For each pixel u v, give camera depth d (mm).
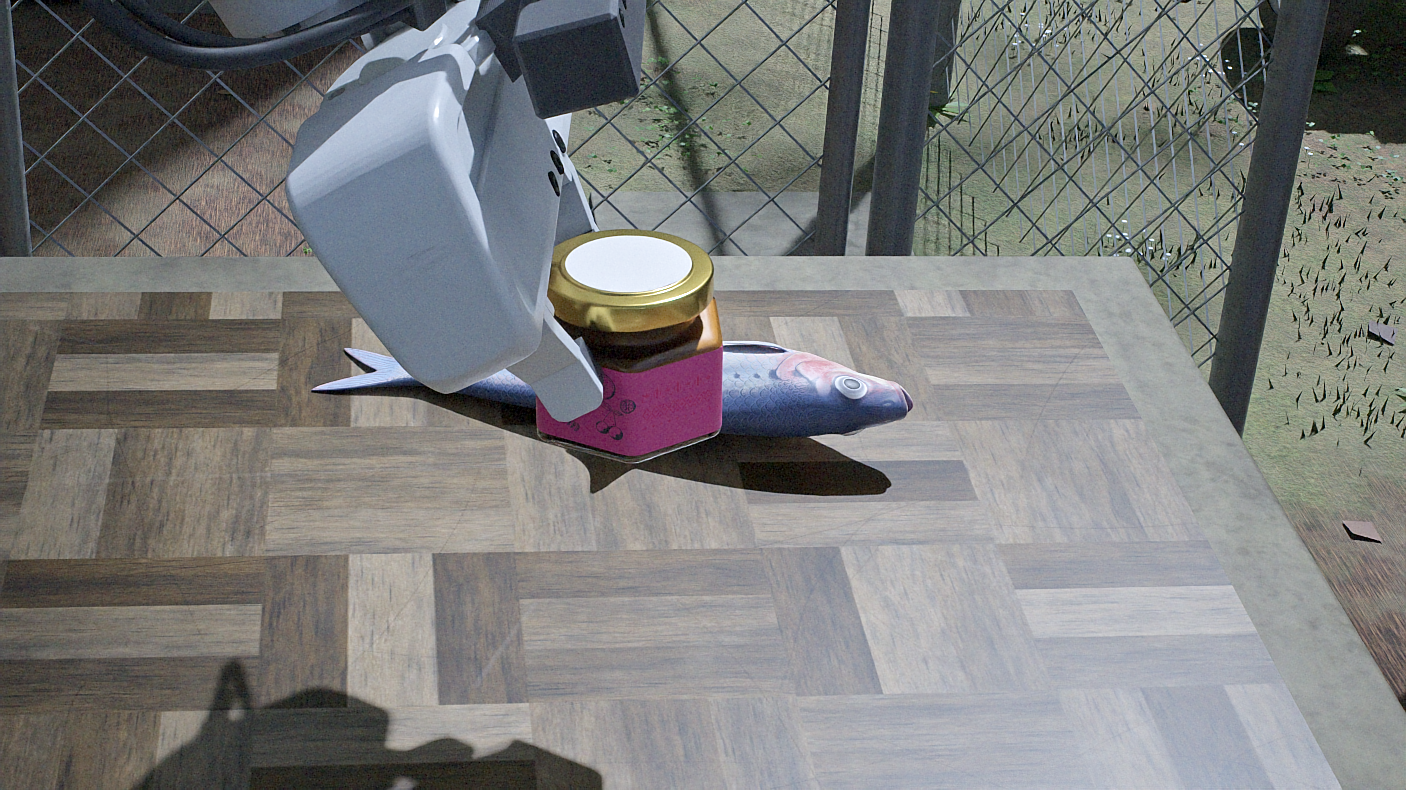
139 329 1032
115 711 803
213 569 879
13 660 824
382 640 847
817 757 805
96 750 785
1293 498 2965
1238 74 4195
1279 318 3388
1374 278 3519
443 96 653
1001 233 3574
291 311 1055
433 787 779
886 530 929
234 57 646
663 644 855
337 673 829
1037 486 964
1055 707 837
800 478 959
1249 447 3067
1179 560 923
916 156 2404
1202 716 837
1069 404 1024
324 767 784
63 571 872
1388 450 3082
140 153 3637
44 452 942
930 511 943
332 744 795
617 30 653
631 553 905
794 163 3749
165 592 864
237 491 926
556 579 887
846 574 901
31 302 1048
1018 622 881
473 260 648
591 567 895
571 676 836
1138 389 1043
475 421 982
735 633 864
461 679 830
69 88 3835
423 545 901
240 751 789
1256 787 804
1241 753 820
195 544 892
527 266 683
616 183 3645
